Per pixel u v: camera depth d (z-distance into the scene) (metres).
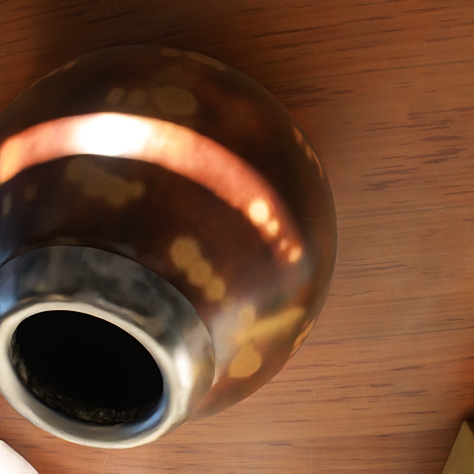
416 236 0.219
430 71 0.195
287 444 0.267
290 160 0.161
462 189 0.209
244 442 0.269
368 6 0.189
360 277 0.229
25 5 0.203
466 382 0.241
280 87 0.204
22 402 0.152
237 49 0.201
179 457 0.279
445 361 0.239
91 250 0.138
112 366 0.209
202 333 0.143
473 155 0.204
